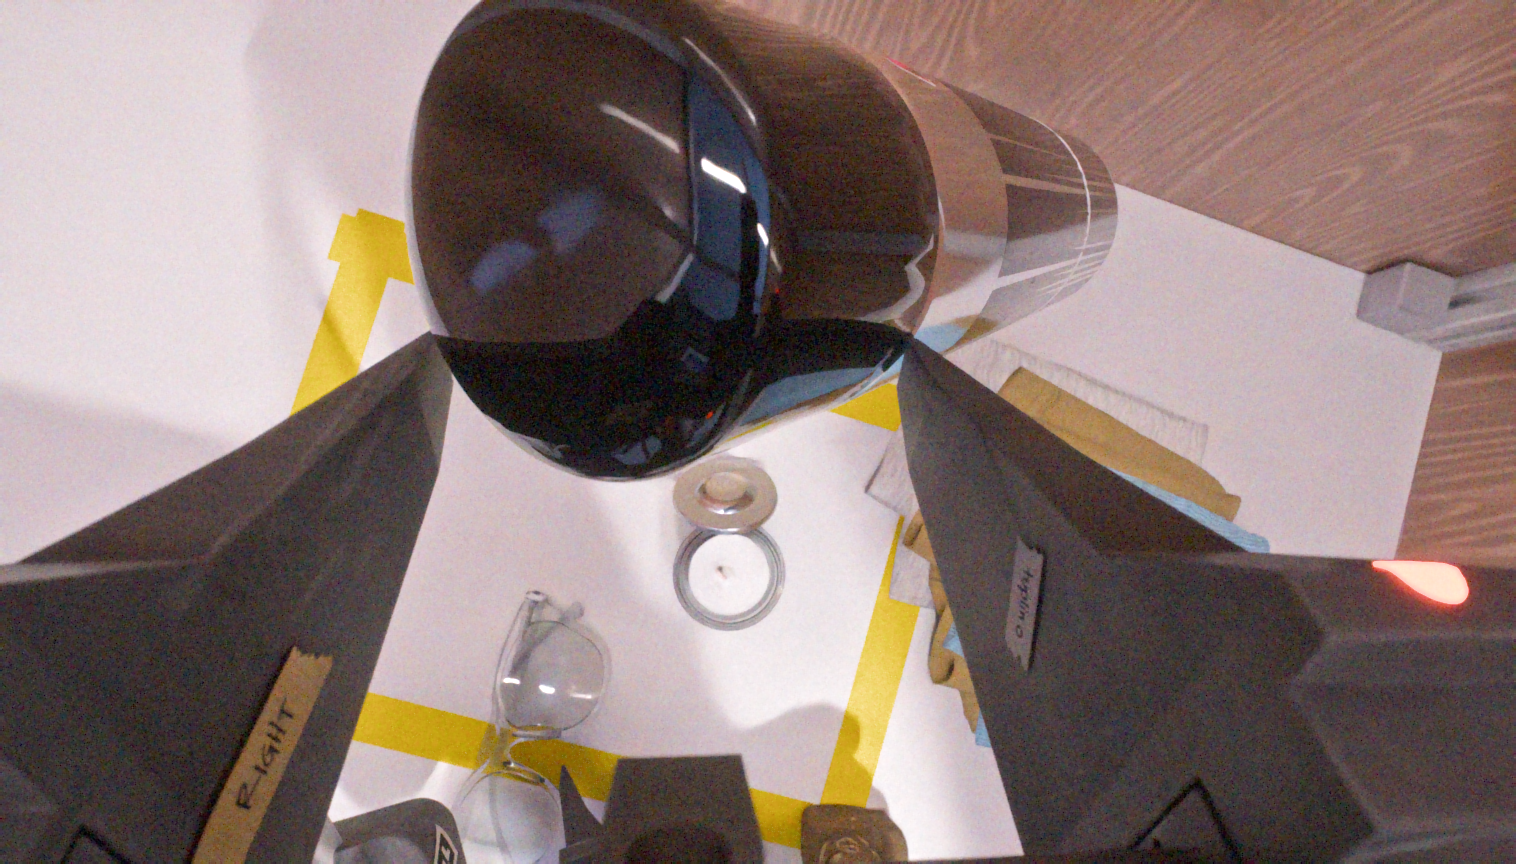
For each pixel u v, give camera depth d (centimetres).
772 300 8.3
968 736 40.8
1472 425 41.8
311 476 8.5
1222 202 41.6
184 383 37.1
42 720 5.5
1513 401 40.1
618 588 39.0
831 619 40.2
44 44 36.9
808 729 39.8
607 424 9.5
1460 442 42.2
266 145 37.8
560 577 38.7
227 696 7.5
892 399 40.9
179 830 7.0
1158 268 42.9
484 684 38.1
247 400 37.4
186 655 6.9
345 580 9.4
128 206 37.1
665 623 39.2
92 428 36.6
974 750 40.8
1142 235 42.8
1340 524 43.6
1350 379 43.9
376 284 38.2
